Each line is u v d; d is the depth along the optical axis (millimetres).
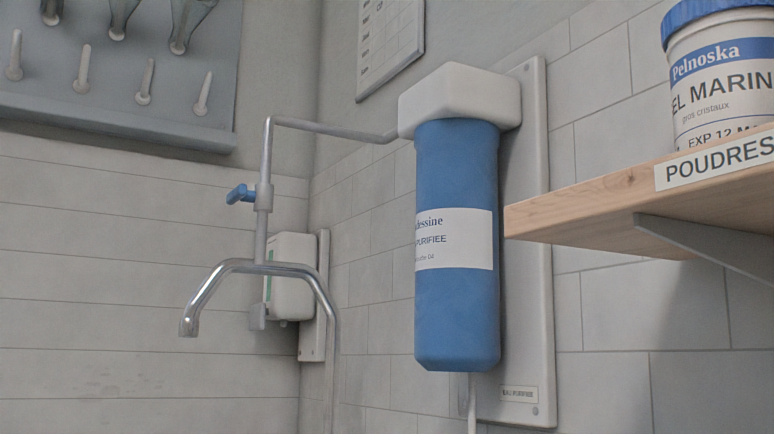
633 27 609
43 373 1035
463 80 677
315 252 1168
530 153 692
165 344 1129
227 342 1179
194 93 1230
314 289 931
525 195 691
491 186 687
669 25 415
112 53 1172
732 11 386
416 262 686
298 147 1328
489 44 835
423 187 691
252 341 1201
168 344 1131
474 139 685
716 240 387
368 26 1154
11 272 1040
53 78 1117
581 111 656
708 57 388
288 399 1213
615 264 593
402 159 978
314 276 929
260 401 1188
